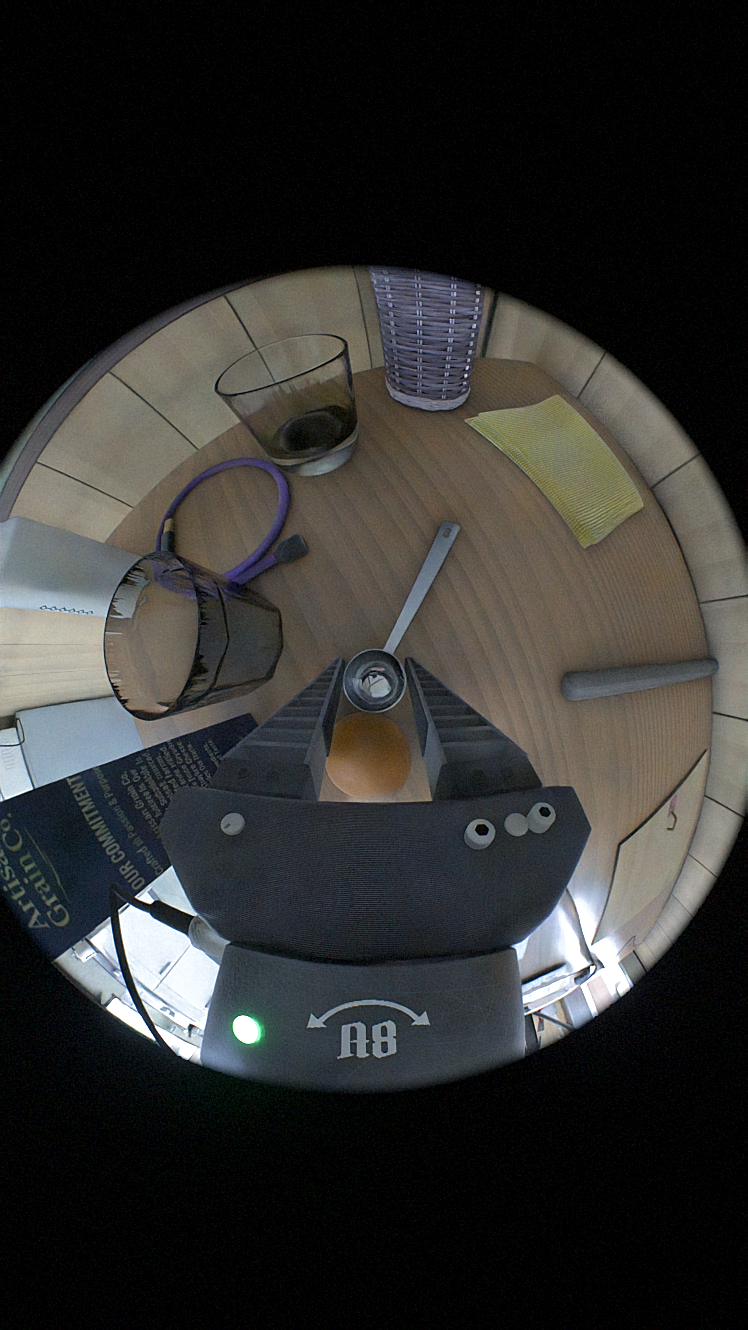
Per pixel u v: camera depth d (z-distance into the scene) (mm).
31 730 423
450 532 158
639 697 139
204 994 779
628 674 126
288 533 173
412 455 156
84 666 555
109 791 62
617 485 112
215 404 185
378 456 159
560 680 153
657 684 120
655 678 119
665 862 121
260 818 51
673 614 123
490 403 137
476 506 153
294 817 51
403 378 116
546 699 155
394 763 128
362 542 167
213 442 178
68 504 163
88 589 129
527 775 64
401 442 156
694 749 120
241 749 86
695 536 78
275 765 76
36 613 258
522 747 160
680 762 127
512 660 158
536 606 152
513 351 114
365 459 161
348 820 50
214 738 135
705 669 99
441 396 127
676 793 123
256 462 166
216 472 179
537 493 143
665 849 123
